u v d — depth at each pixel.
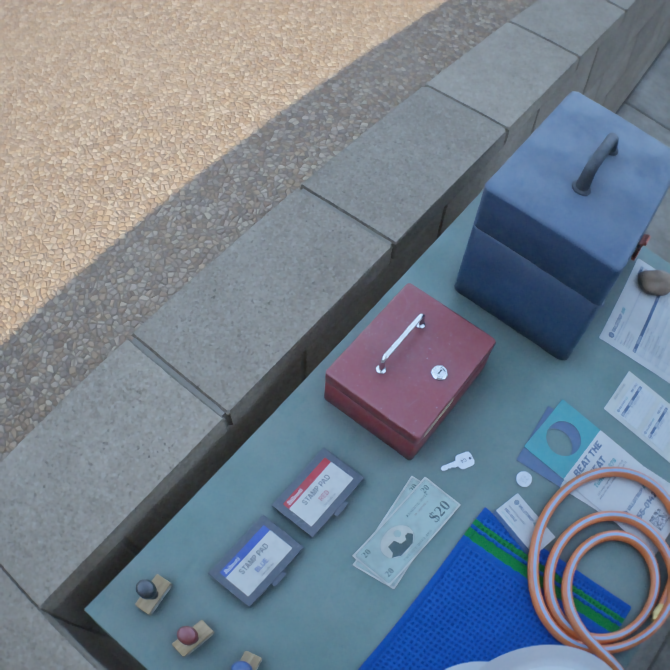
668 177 0.934
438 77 1.369
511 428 0.984
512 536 0.892
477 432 0.980
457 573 0.866
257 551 0.865
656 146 0.971
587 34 1.522
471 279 1.059
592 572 0.864
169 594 0.840
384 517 0.909
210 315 1.037
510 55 1.434
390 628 0.827
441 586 0.856
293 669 0.793
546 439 0.973
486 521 0.906
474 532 0.897
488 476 0.944
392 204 1.167
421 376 0.933
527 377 1.030
